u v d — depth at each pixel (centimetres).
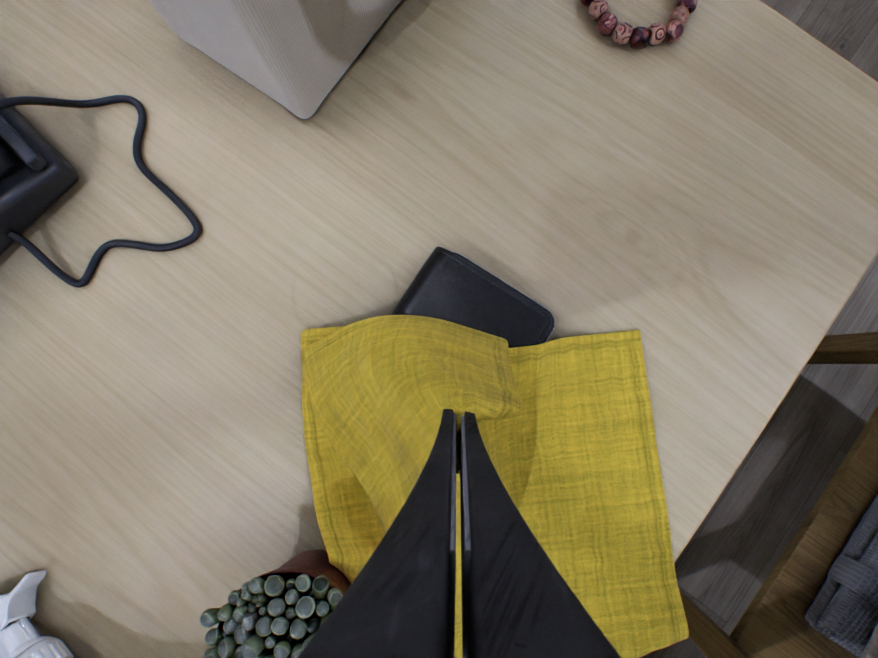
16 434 26.8
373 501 24.2
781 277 28.0
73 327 27.5
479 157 28.6
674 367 27.5
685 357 27.5
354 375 22.7
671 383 27.4
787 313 27.8
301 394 27.2
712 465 26.9
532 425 26.3
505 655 6.3
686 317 27.8
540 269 28.0
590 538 26.2
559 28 29.5
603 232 28.2
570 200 28.4
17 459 26.7
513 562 8.3
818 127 29.0
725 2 29.7
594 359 27.3
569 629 6.7
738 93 29.1
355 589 7.5
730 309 27.8
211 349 27.4
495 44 29.3
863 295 105.1
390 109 28.9
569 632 6.7
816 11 111.8
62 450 26.8
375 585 7.6
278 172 28.4
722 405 27.3
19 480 26.6
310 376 25.6
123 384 27.2
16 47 29.1
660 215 28.3
